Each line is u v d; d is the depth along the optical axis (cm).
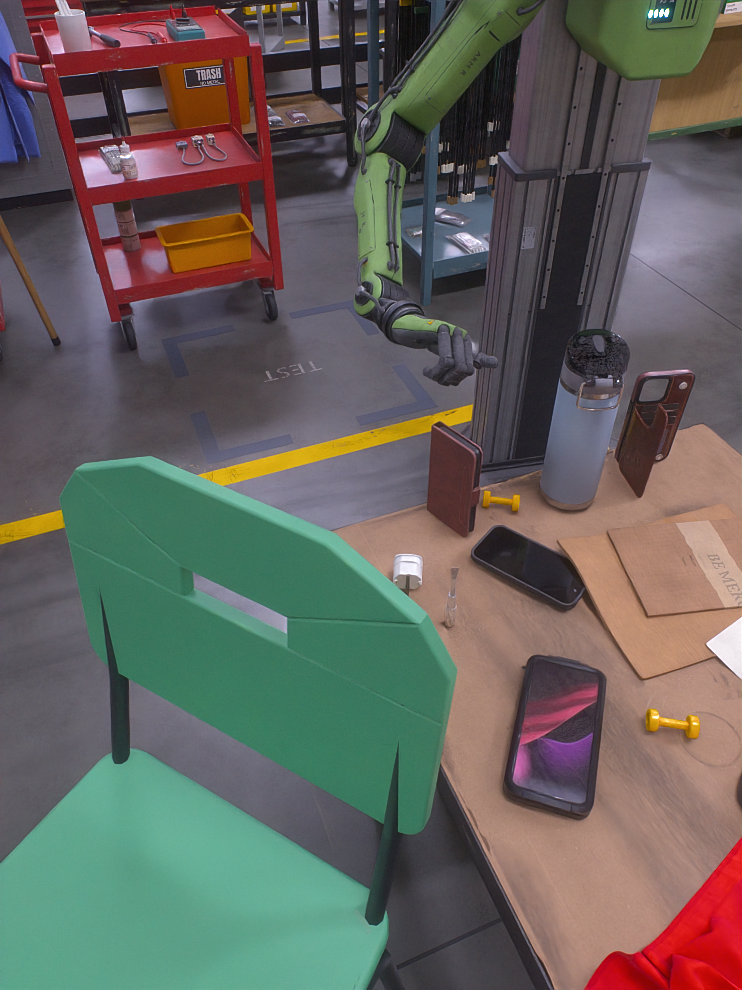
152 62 219.9
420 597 98.7
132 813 84.6
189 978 72.9
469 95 257.0
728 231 341.5
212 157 257.8
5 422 244.9
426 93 115.8
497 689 88.6
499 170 148.2
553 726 82.8
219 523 60.4
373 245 117.2
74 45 214.9
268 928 76.0
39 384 260.2
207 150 264.3
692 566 100.9
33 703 170.1
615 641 92.7
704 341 275.8
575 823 77.3
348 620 58.5
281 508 214.7
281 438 237.5
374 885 73.8
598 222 149.0
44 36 224.4
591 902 71.9
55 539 206.8
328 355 271.7
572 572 99.3
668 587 98.1
